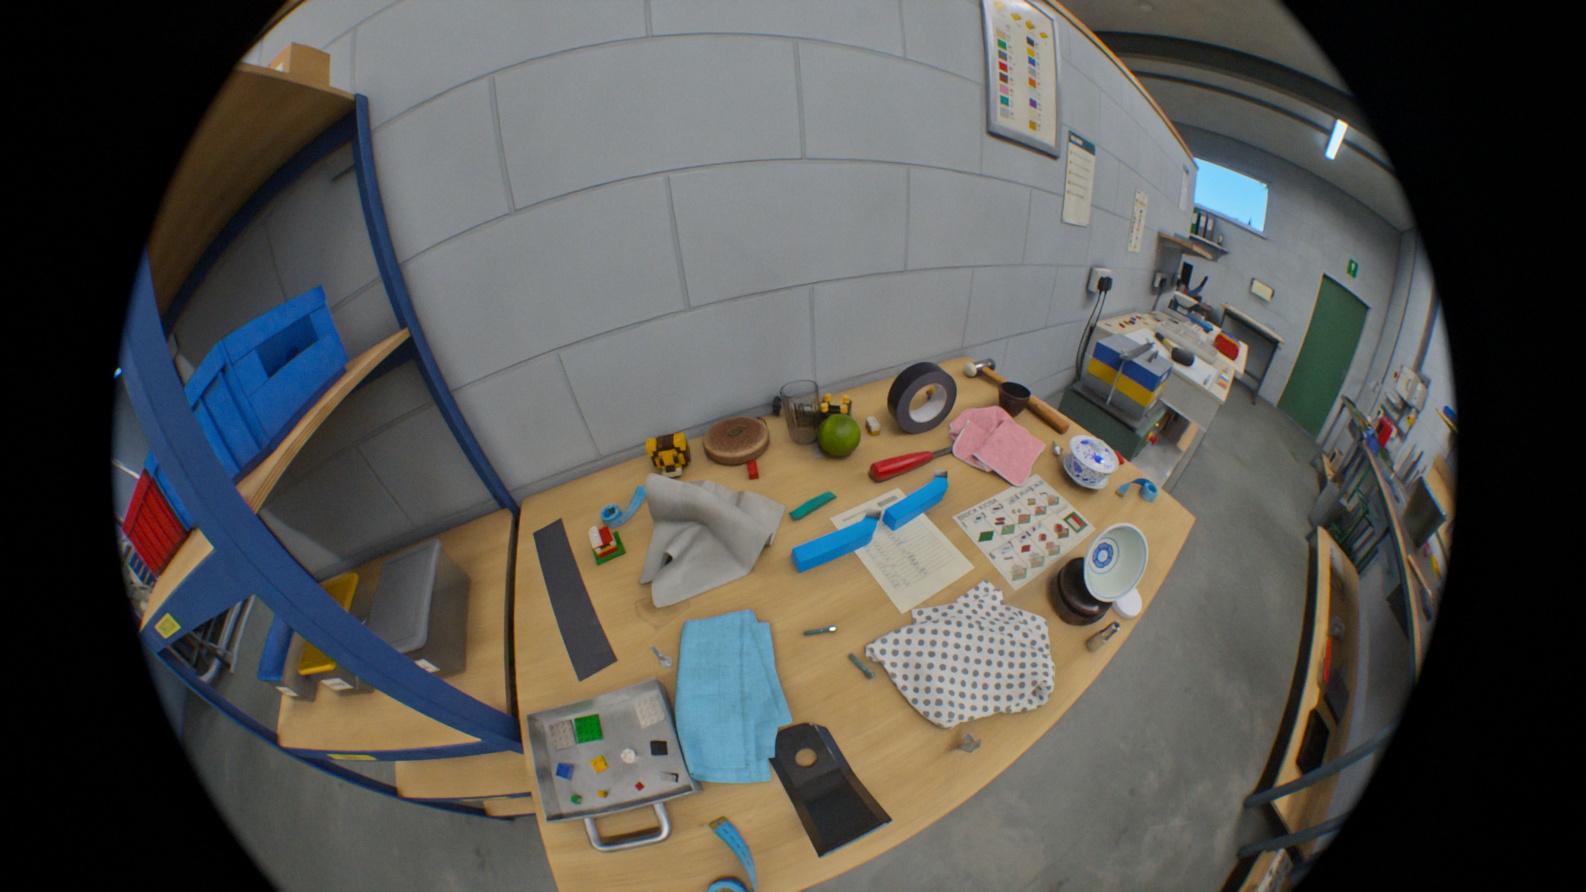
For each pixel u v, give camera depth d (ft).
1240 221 5.679
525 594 1.492
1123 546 1.158
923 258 2.307
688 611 1.446
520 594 1.490
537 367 1.677
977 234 2.360
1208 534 4.006
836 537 1.596
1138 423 2.740
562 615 1.415
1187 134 5.719
